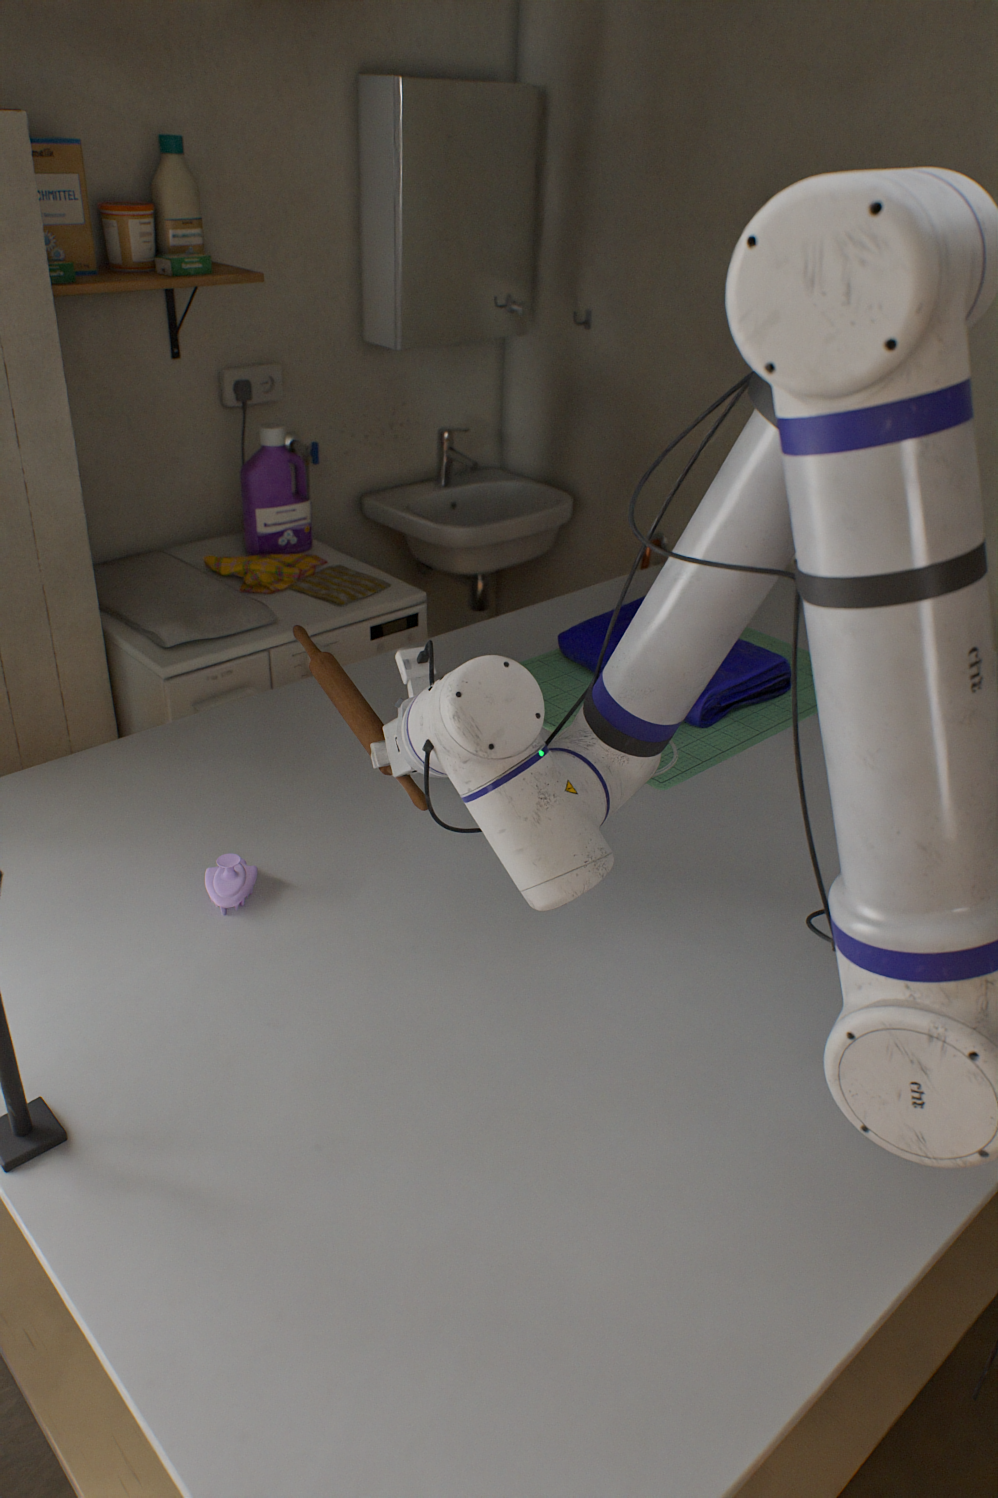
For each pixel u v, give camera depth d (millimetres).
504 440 3174
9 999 1226
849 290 693
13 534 1875
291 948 1318
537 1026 1222
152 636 2065
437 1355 896
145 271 2210
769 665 1874
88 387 2335
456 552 2767
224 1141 1071
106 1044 1174
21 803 1561
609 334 2775
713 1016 1247
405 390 2887
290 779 1644
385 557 3062
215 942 1322
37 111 2071
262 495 2375
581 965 1312
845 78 2152
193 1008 1225
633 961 1322
